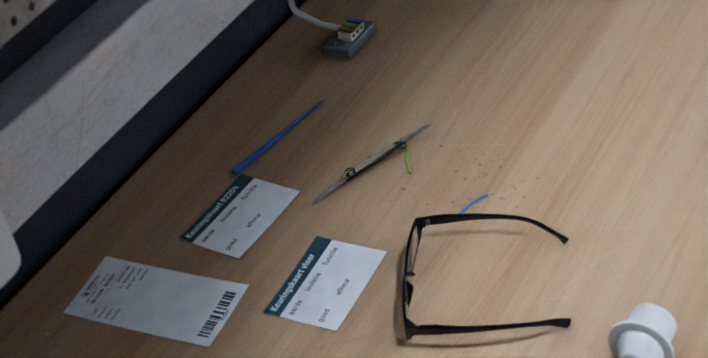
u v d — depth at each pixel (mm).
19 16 1140
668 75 1329
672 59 1350
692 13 1412
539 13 1457
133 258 1233
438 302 1123
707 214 1156
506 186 1231
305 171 1297
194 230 1250
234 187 1293
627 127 1272
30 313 1193
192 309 1164
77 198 1301
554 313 1091
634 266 1119
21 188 1139
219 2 1340
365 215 1230
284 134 1348
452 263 1159
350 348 1097
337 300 1144
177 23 1286
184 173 1326
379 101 1371
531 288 1119
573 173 1230
